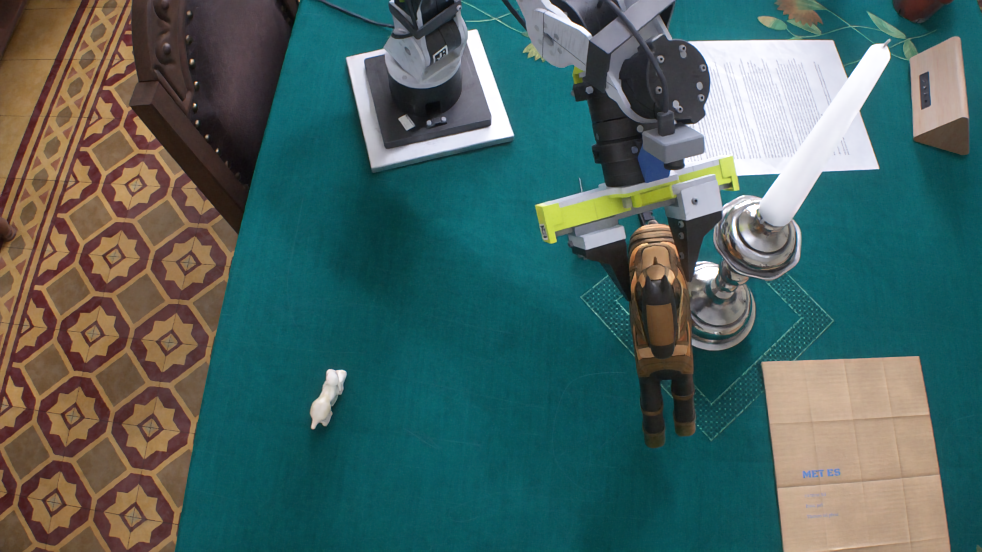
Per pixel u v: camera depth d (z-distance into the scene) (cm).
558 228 65.7
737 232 73.5
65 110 192.0
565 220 65.7
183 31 90.0
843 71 107.7
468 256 94.3
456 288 92.6
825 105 105.0
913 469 83.9
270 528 80.6
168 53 86.5
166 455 156.4
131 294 171.1
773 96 105.3
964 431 86.2
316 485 82.7
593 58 59.1
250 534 80.2
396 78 93.4
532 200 97.6
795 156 62.2
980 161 102.3
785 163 100.8
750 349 90.2
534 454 84.8
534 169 99.5
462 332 90.3
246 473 82.9
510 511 82.2
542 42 64.0
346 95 103.6
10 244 175.6
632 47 60.8
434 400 87.0
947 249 96.3
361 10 109.9
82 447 156.2
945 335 91.3
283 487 82.5
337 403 86.6
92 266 173.7
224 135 101.0
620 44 57.6
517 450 84.9
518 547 80.6
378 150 98.5
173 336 167.3
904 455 84.6
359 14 109.6
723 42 109.0
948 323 92.0
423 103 96.3
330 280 92.6
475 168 99.3
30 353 164.4
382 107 99.4
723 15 111.3
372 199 97.2
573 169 99.6
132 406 160.5
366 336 89.9
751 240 72.7
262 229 95.0
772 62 107.9
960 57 99.9
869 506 82.2
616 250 66.4
